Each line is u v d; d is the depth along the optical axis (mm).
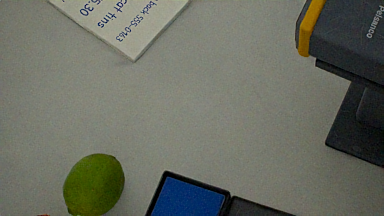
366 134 1029
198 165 1033
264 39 1095
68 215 1017
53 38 1110
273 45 1091
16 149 1053
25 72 1093
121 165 1007
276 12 1109
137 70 1086
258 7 1113
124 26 1102
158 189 1010
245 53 1088
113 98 1073
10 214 1020
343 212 1002
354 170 1021
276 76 1074
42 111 1071
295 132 1044
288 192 1015
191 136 1048
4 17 1126
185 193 1005
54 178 1036
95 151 1047
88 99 1074
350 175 1019
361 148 1023
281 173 1024
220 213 1004
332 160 1027
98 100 1073
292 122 1049
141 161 1039
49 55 1101
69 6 1118
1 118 1070
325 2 883
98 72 1088
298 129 1045
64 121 1064
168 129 1053
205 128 1051
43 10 1127
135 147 1046
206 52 1091
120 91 1076
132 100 1071
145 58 1092
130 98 1072
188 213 996
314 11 875
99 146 1049
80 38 1108
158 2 1114
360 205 1004
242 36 1098
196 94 1070
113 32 1100
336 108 1053
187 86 1074
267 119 1052
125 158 1041
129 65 1090
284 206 1008
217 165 1032
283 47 1089
